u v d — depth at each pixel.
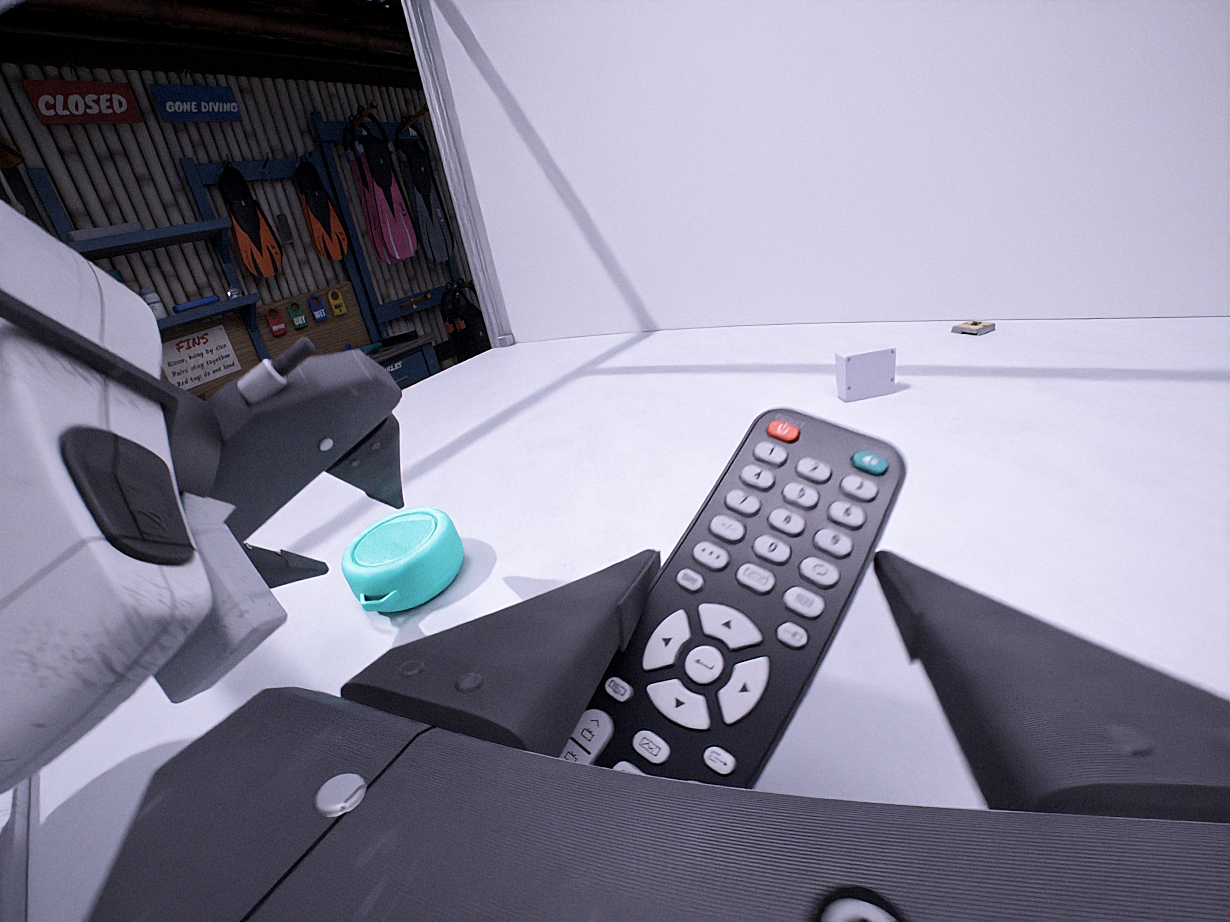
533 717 0.065
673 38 0.644
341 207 1.700
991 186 0.530
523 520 0.370
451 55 0.850
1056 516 0.234
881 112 0.558
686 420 0.484
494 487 0.434
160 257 1.253
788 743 0.166
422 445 0.592
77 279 0.079
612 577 0.116
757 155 0.675
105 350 0.077
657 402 0.550
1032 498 0.253
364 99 1.731
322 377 0.156
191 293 1.344
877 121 0.566
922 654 0.077
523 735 0.062
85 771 0.200
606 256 0.910
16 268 0.065
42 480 0.059
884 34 0.510
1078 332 0.493
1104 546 0.204
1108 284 0.503
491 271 1.084
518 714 0.064
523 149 0.881
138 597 0.062
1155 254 0.460
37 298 0.068
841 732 0.164
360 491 0.497
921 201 0.586
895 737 0.156
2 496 0.057
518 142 0.879
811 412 0.440
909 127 0.549
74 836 0.166
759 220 0.726
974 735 0.054
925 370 0.478
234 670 0.262
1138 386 0.342
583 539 0.330
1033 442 0.306
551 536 0.341
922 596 0.086
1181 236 0.438
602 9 0.670
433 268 2.162
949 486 0.286
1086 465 0.266
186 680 0.098
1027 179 0.503
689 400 0.535
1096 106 0.430
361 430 0.180
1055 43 0.424
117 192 1.131
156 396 0.089
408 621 0.282
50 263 0.073
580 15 0.692
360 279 1.865
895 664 0.184
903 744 0.153
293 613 0.310
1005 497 0.261
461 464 0.503
